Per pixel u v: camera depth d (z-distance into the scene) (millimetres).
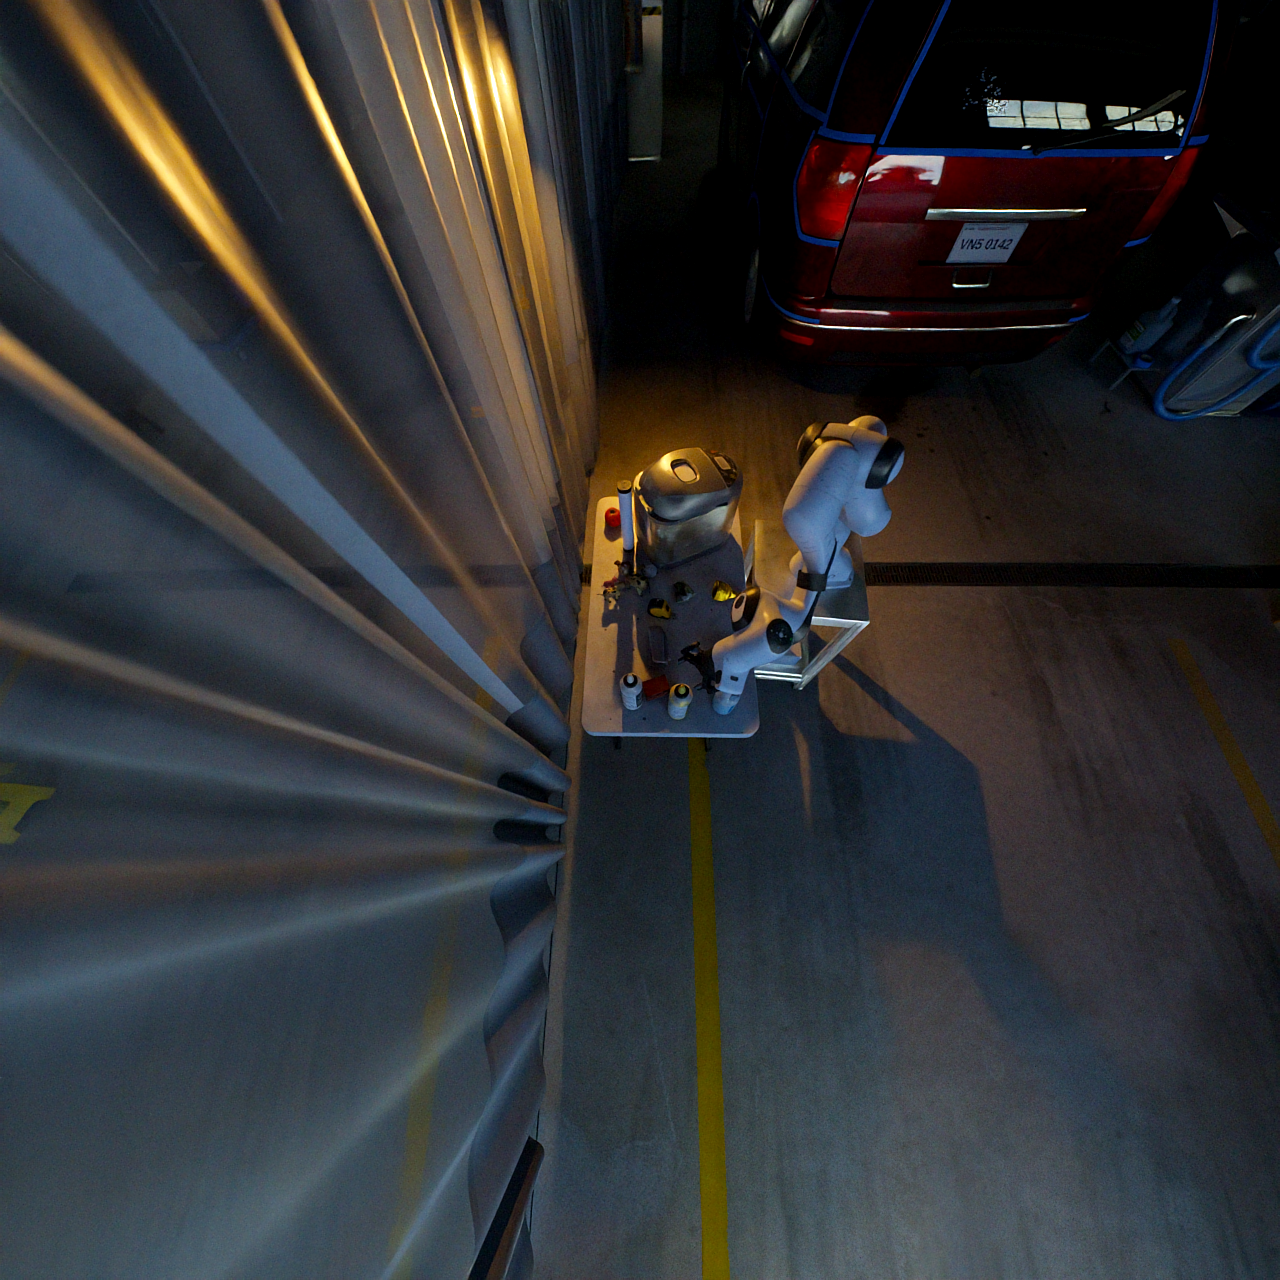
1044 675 2031
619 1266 1310
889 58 1556
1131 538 2322
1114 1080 1429
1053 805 1799
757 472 2630
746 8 2864
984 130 2353
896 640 2139
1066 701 1975
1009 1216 1308
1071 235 1879
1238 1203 1278
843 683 2062
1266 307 2144
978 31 2426
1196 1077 1416
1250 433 2607
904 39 1518
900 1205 1336
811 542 854
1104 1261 1250
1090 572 2248
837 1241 1310
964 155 1683
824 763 1916
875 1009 1551
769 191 2242
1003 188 1751
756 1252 1309
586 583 2360
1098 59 2096
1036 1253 1269
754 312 2754
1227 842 1704
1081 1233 1280
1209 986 1517
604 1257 1320
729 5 5196
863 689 2045
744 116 2772
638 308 3400
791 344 2451
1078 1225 1288
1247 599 2142
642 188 4288
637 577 1396
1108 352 2966
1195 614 2122
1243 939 1568
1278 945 1552
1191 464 2520
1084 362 2930
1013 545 2336
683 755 1959
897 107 1617
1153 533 2330
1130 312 3150
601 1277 1301
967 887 1694
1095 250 1933
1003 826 1776
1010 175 1717
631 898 1737
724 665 918
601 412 2914
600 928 1699
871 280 2094
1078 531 2355
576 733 2023
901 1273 1271
